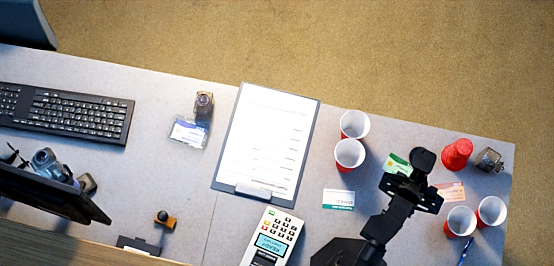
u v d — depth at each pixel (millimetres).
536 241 2624
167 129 1940
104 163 1904
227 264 1832
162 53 2814
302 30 2865
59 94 1947
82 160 1904
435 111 2776
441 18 2907
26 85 1954
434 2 2929
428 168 1514
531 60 2864
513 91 2816
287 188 1897
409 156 1927
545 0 2961
